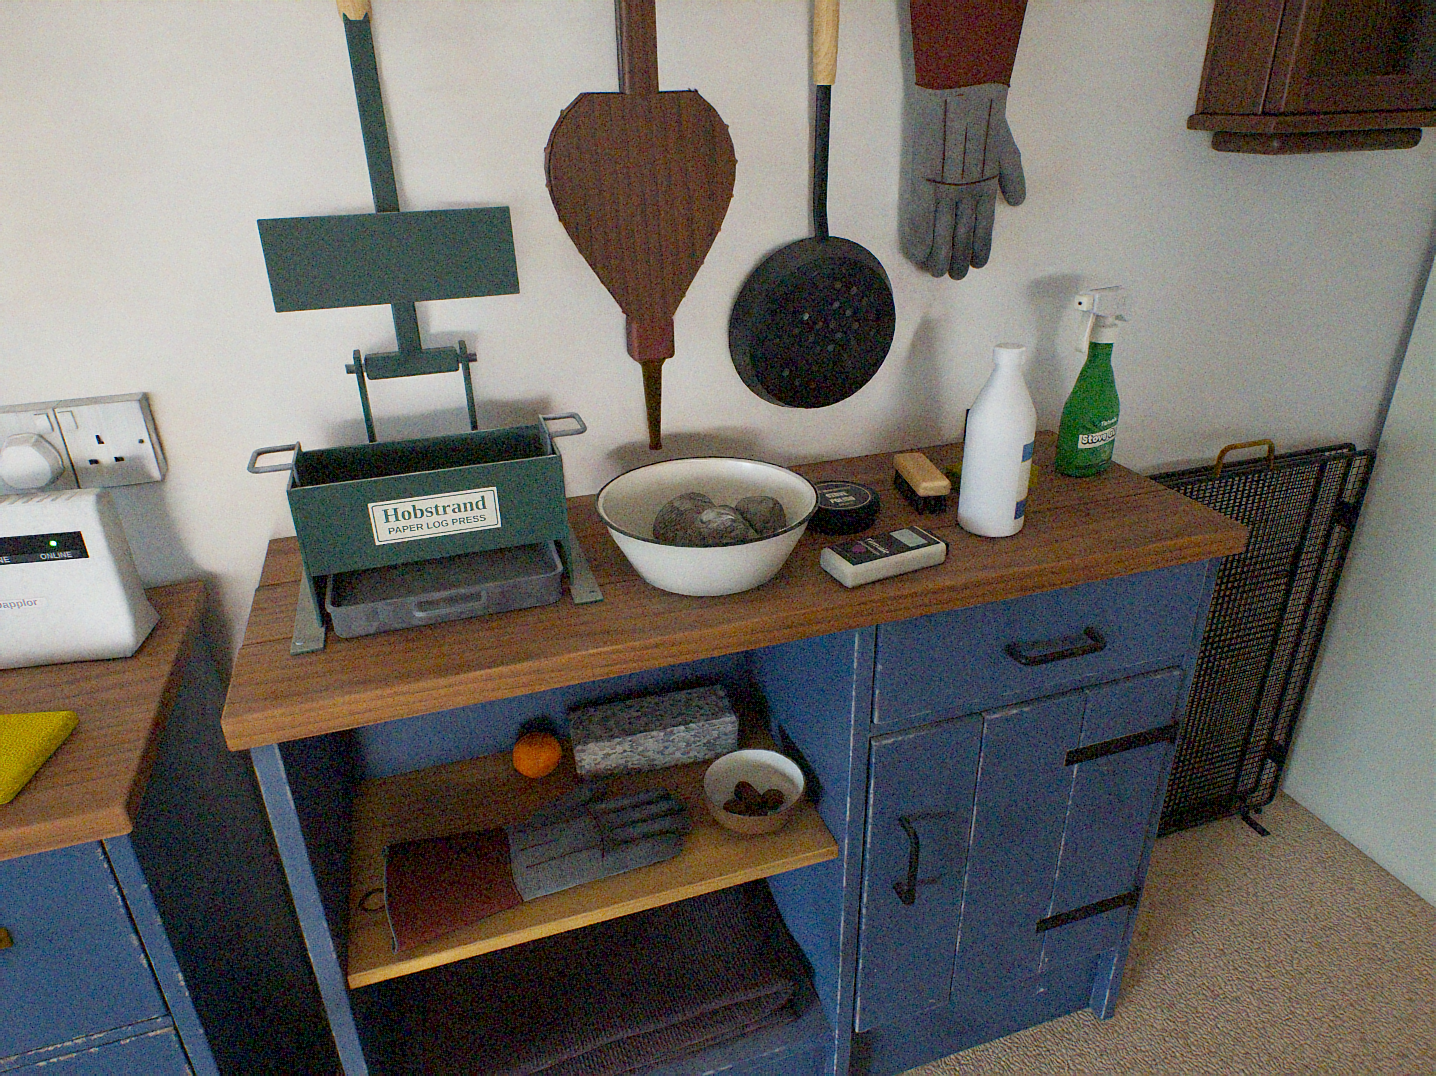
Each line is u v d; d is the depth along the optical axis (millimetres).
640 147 928
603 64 954
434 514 845
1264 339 1385
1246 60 1110
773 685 1209
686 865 1044
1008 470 973
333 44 874
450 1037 1142
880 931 1119
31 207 851
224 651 1075
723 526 886
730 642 864
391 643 837
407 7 881
